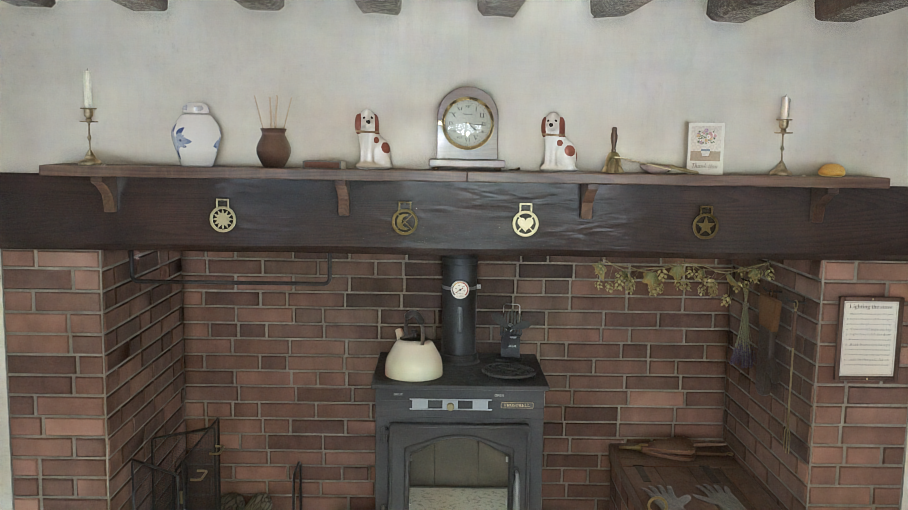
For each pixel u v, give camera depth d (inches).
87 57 104.03
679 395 143.97
